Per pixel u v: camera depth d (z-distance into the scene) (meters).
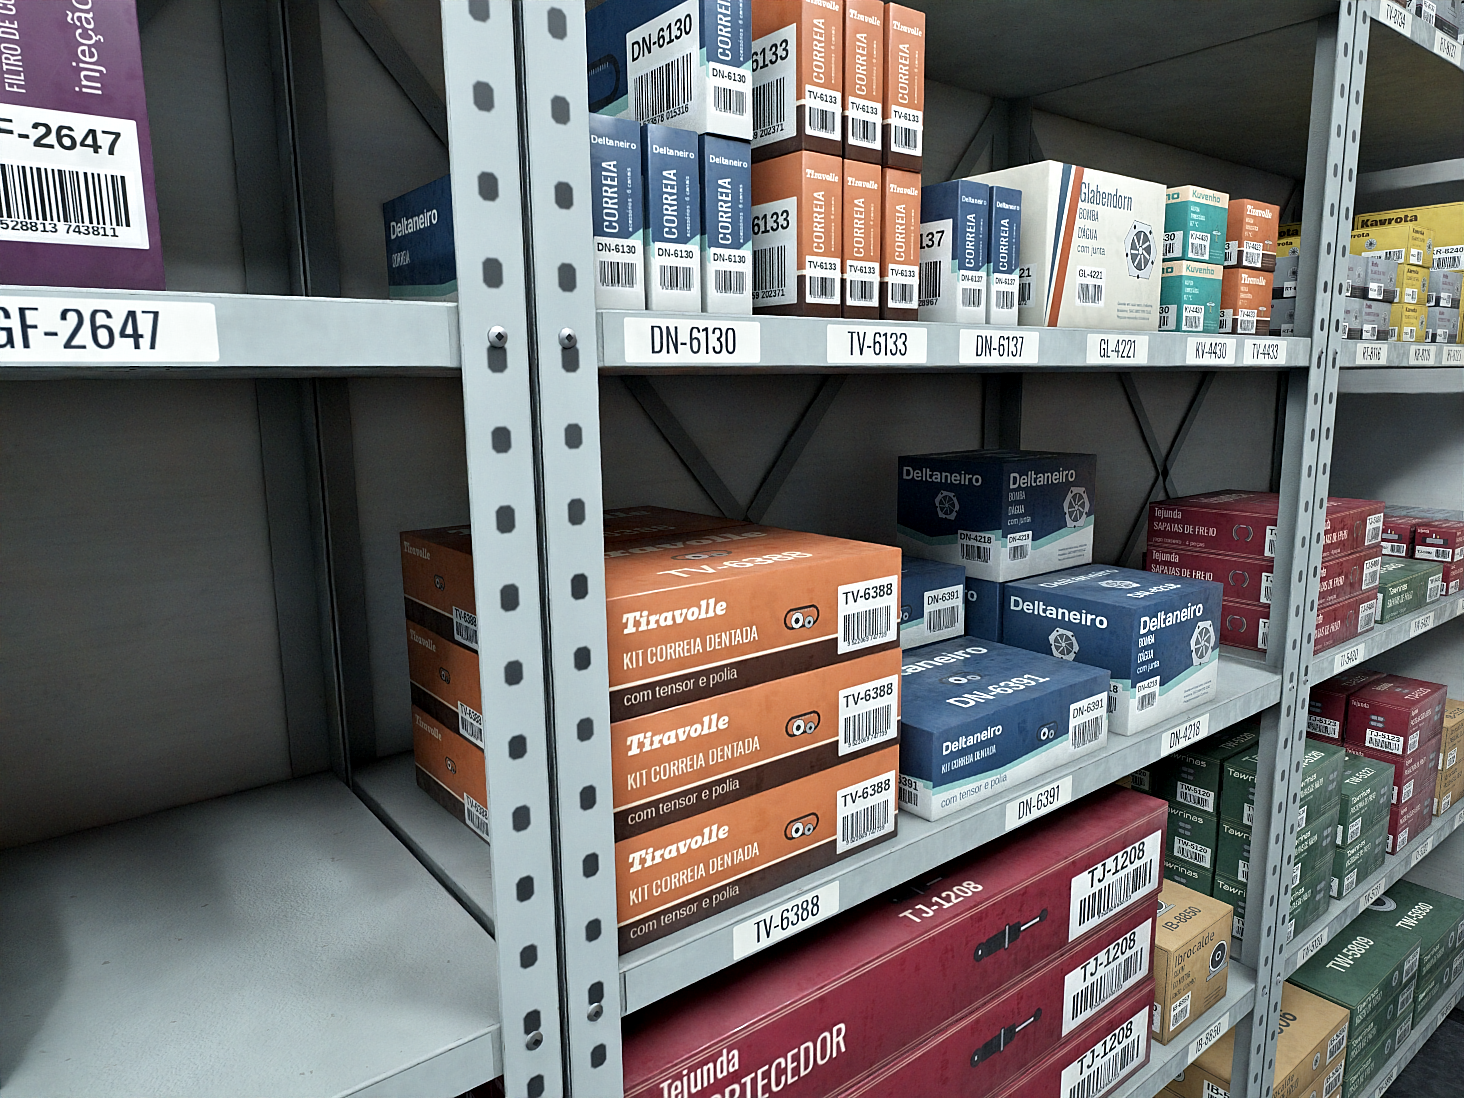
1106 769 0.838
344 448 0.801
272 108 0.737
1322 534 1.059
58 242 0.352
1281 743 1.061
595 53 0.593
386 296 0.813
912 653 0.902
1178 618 0.907
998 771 0.756
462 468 0.873
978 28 0.997
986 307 0.683
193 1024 0.496
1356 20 0.956
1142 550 1.631
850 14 0.570
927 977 0.733
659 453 1.003
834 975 0.670
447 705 0.715
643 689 0.536
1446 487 1.743
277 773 0.806
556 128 0.449
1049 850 0.844
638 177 0.495
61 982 0.533
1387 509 1.598
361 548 0.826
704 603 0.556
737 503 1.066
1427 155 1.603
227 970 0.542
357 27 0.766
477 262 0.434
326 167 0.765
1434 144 1.526
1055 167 0.708
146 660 0.736
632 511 0.858
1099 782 0.834
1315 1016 1.351
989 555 0.975
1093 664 0.895
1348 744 1.433
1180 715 0.930
